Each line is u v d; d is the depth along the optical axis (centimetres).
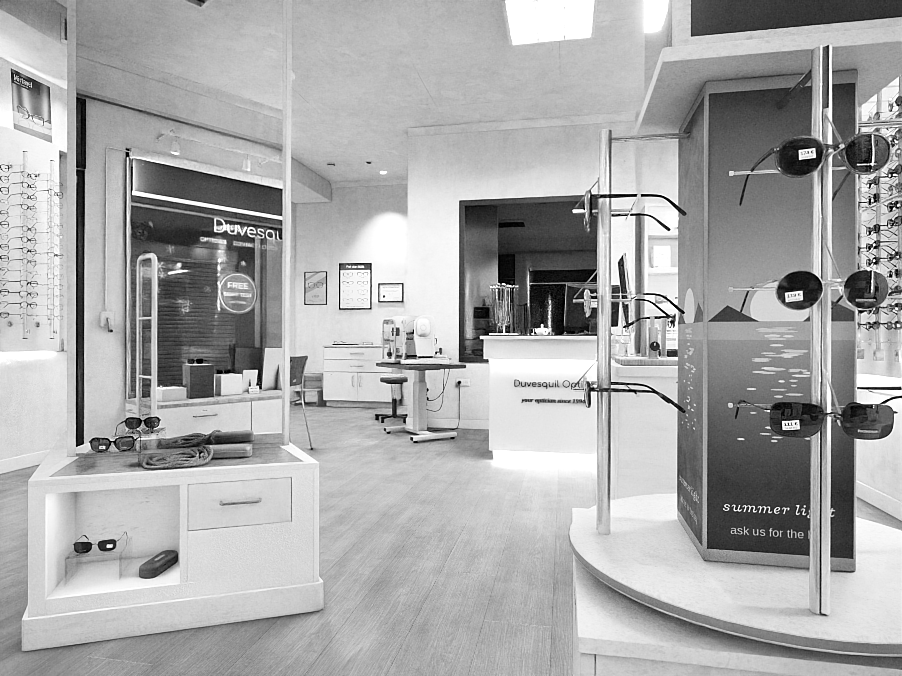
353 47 447.4
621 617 74.7
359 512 320.1
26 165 402.2
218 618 195.1
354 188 836.7
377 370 782.2
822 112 67.0
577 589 83.0
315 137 650.3
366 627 193.6
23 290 401.9
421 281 622.6
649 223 571.7
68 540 201.6
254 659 174.3
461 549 264.8
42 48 395.7
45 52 401.3
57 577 191.3
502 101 549.4
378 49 450.5
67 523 200.6
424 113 579.5
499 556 256.5
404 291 822.2
